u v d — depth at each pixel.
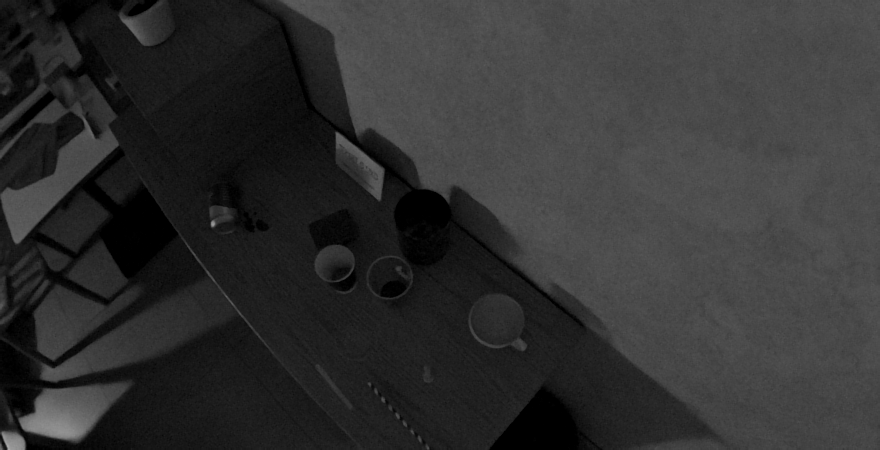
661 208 0.509
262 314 0.886
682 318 0.618
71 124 1.438
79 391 1.630
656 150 0.456
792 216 0.364
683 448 0.938
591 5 0.391
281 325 0.876
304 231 0.979
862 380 0.385
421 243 0.842
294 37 0.941
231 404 1.656
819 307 0.394
